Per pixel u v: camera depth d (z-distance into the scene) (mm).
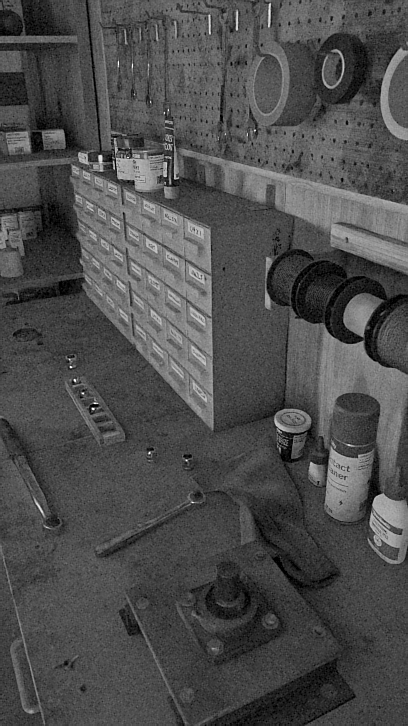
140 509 935
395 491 778
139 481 998
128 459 1055
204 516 917
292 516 902
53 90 2274
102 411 1176
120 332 1560
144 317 1422
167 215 1087
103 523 908
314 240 968
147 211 1214
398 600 766
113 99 1613
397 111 651
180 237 1154
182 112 1247
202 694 595
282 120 833
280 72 871
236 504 940
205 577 731
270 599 699
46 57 2261
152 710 643
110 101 1638
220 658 620
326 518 907
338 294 729
